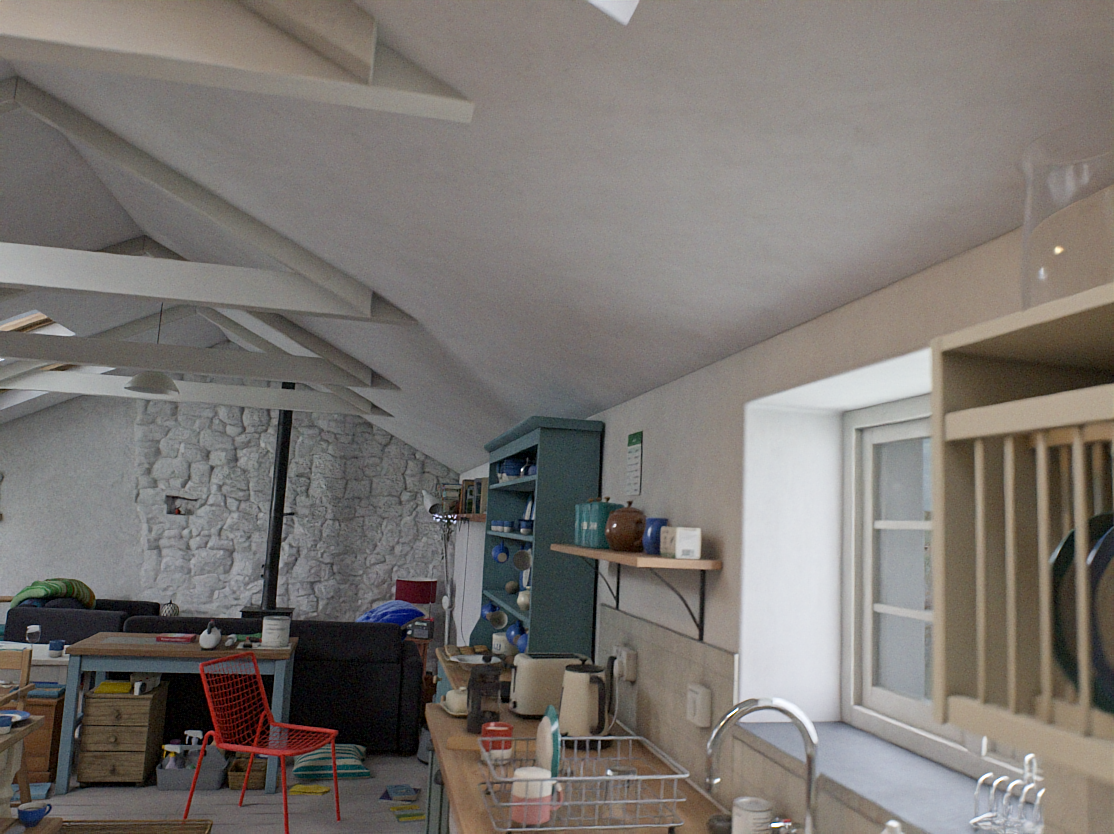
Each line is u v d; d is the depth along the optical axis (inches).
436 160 75.85
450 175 77.28
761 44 42.74
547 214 74.27
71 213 171.36
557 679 106.61
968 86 38.40
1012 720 30.24
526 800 64.92
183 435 308.27
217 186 123.00
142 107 106.53
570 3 47.36
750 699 55.59
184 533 304.23
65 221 173.55
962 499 35.11
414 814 166.44
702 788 79.00
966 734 61.14
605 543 100.07
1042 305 30.24
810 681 75.66
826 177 49.77
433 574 320.73
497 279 96.93
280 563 309.46
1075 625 31.10
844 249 55.60
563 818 67.91
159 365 196.21
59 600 263.27
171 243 188.22
